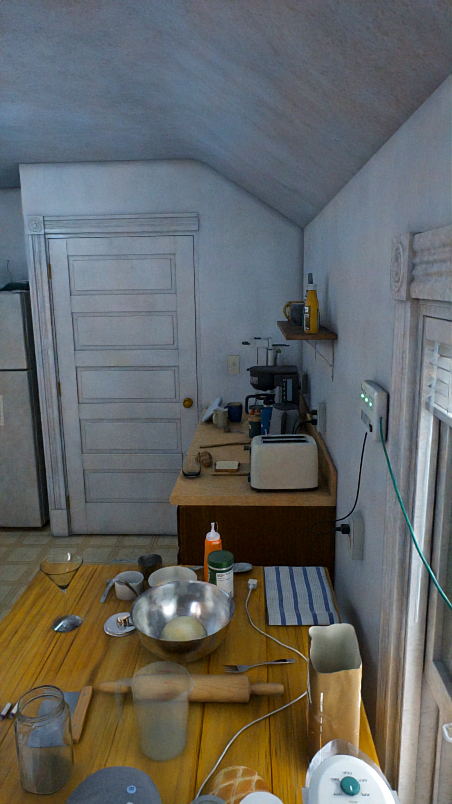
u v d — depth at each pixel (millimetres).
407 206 1104
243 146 2237
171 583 1528
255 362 3503
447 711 1018
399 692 1189
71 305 3491
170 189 3312
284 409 2540
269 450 2079
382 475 1331
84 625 1529
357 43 947
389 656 1200
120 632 1480
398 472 1115
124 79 1993
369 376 1473
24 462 3762
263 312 3435
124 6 1451
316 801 731
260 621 1533
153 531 3787
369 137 1312
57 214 3377
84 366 3570
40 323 3506
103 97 2179
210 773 1055
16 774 1065
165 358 3530
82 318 3510
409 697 1168
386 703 1228
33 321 3524
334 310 2097
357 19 879
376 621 1405
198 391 3563
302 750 1108
